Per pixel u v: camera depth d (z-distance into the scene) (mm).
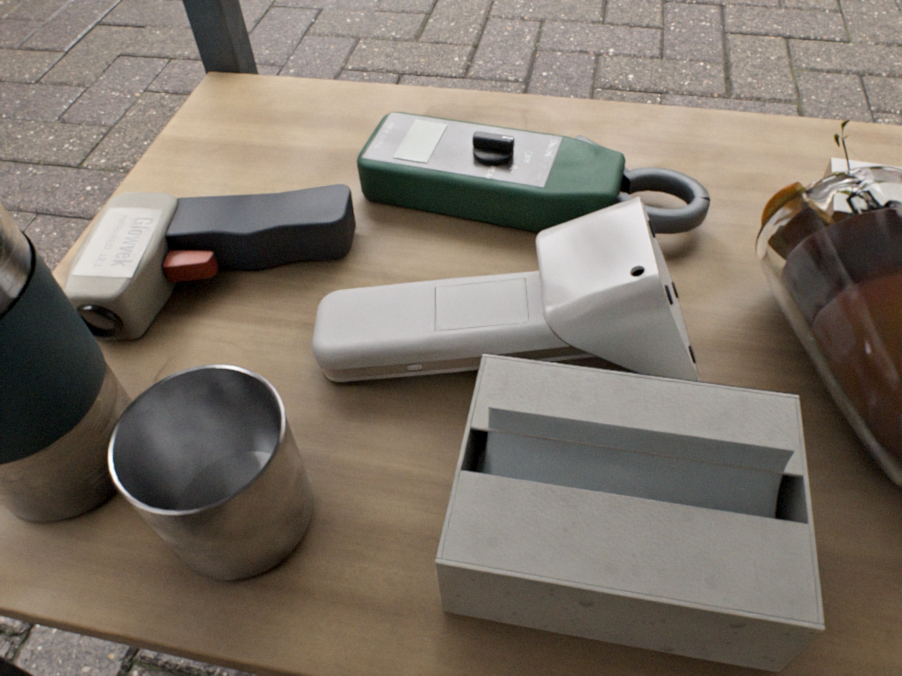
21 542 353
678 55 1148
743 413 321
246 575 332
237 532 300
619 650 311
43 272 297
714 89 1077
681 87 1084
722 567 277
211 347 430
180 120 587
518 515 294
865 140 536
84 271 416
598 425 305
